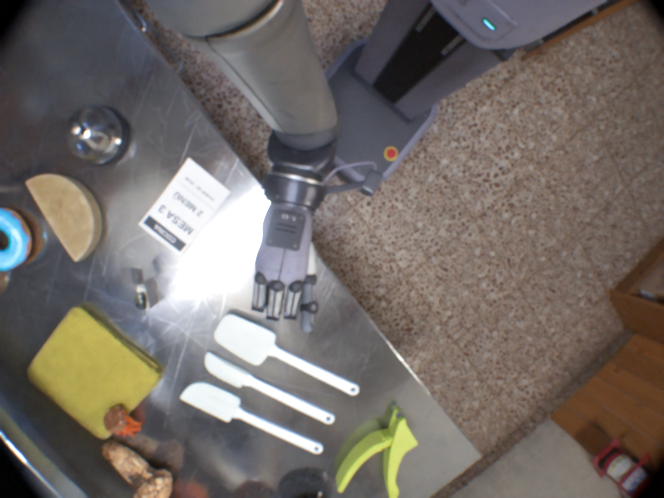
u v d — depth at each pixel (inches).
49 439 20.53
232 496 22.64
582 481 49.40
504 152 58.73
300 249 13.01
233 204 20.14
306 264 13.13
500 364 64.13
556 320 64.50
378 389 22.82
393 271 59.05
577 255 63.24
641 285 61.55
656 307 53.96
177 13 5.20
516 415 66.32
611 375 61.05
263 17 5.89
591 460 46.58
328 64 53.34
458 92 56.40
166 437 21.50
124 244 19.66
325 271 21.33
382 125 46.00
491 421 65.71
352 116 45.37
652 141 62.47
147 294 18.86
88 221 18.25
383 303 59.58
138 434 21.24
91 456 21.05
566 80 58.47
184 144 19.37
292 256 12.81
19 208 18.55
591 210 62.41
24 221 18.30
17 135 17.98
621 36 58.78
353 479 23.57
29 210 18.65
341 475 22.45
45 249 19.07
